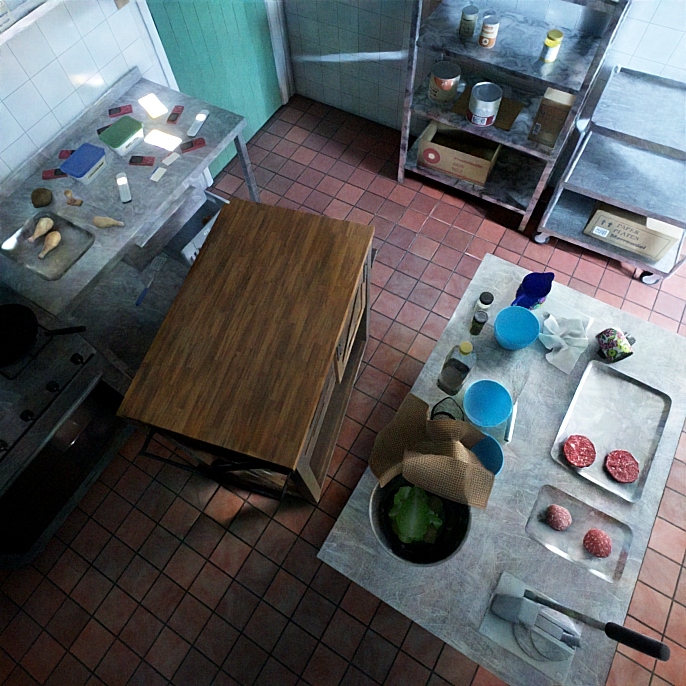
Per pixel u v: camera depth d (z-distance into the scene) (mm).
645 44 2171
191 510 2292
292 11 3044
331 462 2356
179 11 2412
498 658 1213
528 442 1456
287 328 1668
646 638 822
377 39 2884
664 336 1584
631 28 2152
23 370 1682
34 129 2039
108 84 2244
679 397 1489
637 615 1986
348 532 1373
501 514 1369
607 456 1404
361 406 2476
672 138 2048
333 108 3508
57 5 1898
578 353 1562
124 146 2090
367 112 3386
